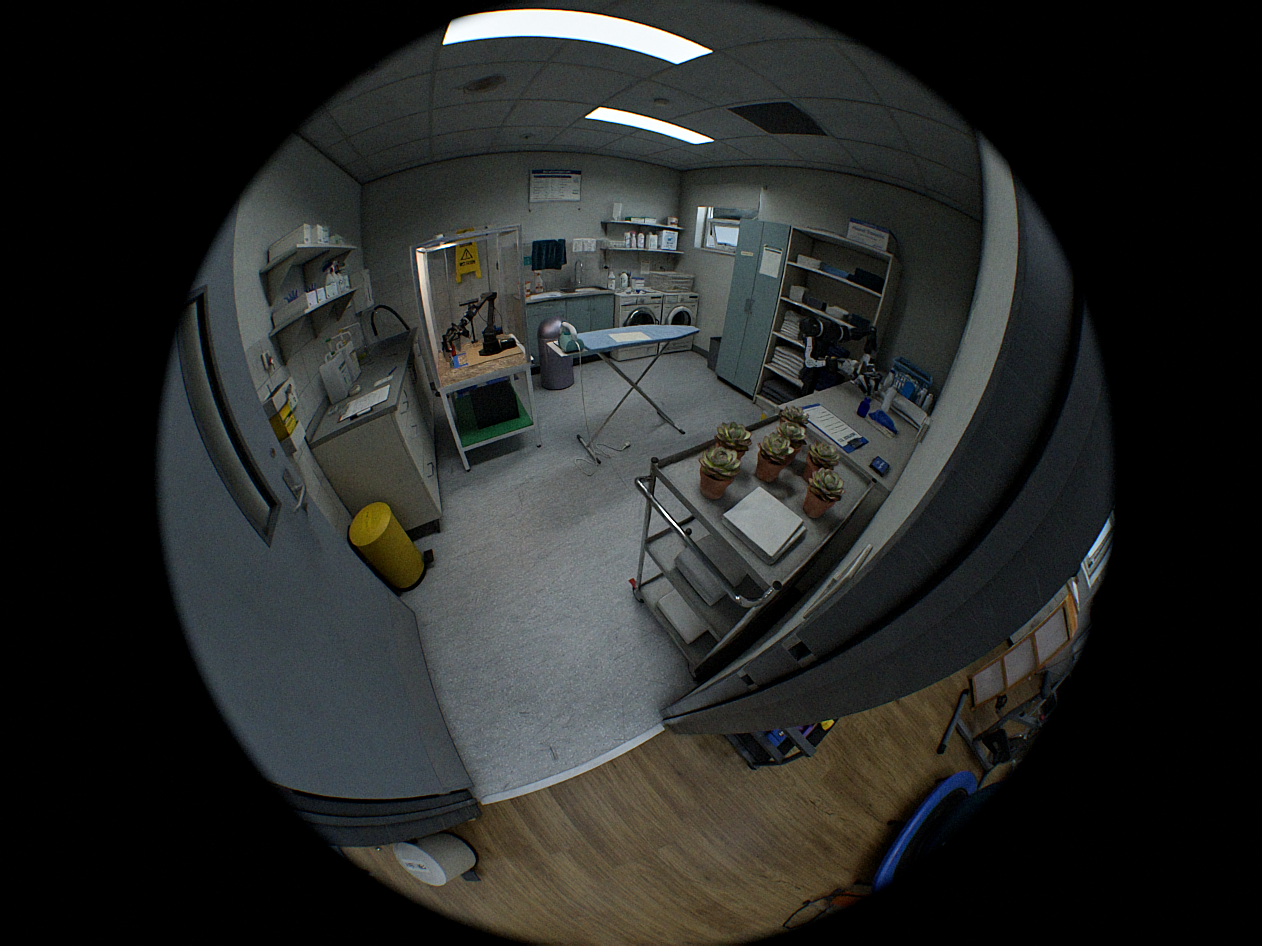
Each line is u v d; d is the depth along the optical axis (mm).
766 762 714
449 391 1653
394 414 1119
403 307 2280
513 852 416
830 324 1396
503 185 2018
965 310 1088
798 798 637
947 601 106
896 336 1790
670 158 2279
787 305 2416
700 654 1140
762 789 718
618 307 3198
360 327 1745
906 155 499
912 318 1581
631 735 962
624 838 564
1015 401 58
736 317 2822
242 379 254
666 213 3160
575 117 1191
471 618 1290
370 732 385
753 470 894
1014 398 58
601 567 1601
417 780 400
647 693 1114
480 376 1714
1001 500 76
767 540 665
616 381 3241
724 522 733
